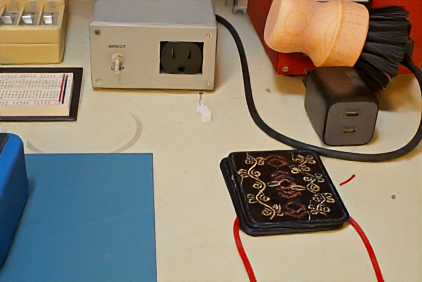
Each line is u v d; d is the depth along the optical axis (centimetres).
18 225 38.2
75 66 57.2
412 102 54.9
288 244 38.4
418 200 42.9
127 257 36.4
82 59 58.5
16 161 37.1
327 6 50.2
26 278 34.5
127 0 54.9
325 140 47.6
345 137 47.7
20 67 55.8
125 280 34.8
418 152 48.1
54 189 41.4
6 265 35.3
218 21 68.0
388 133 50.2
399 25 49.3
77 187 41.7
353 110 46.6
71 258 36.0
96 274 35.1
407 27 49.4
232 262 36.8
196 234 38.7
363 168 45.8
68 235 37.7
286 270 36.5
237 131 49.2
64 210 39.6
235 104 52.9
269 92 55.0
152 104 52.1
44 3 61.5
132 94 53.3
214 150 46.7
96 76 52.4
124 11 52.7
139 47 51.4
